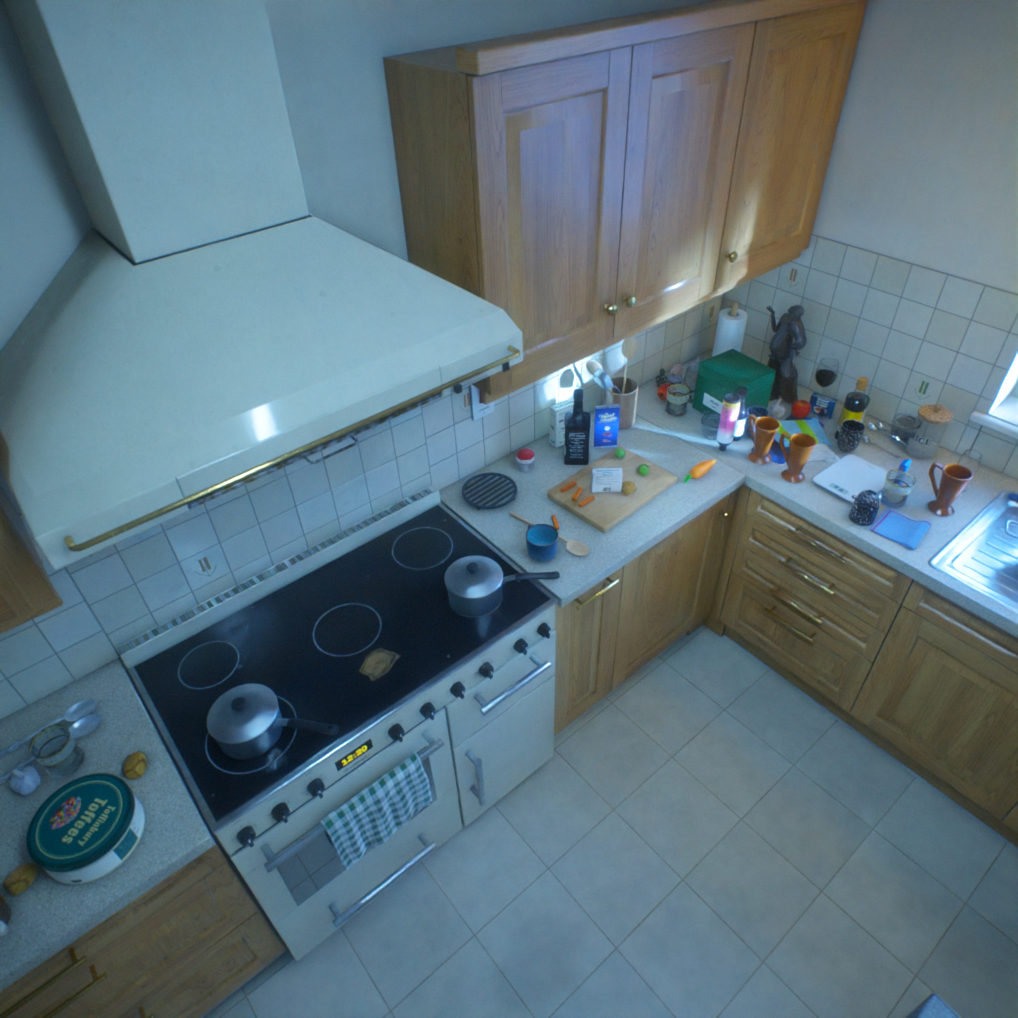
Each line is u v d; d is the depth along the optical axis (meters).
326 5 1.458
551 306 1.837
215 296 1.280
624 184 1.790
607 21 1.562
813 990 2.052
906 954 2.112
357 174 1.673
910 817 2.416
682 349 2.891
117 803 1.503
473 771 2.186
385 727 1.773
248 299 1.305
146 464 1.193
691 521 2.378
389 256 1.445
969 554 2.079
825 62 2.068
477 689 1.962
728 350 2.631
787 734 2.664
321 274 1.375
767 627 2.687
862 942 2.140
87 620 1.781
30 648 1.720
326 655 1.876
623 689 2.836
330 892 1.988
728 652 2.954
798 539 2.381
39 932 1.395
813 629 2.507
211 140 1.213
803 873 2.293
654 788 2.523
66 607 1.728
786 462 2.351
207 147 1.215
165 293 1.243
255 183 1.293
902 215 2.242
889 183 2.231
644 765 2.590
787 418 2.617
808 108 2.123
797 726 2.687
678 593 2.606
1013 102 1.907
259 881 1.742
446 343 1.479
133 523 1.164
